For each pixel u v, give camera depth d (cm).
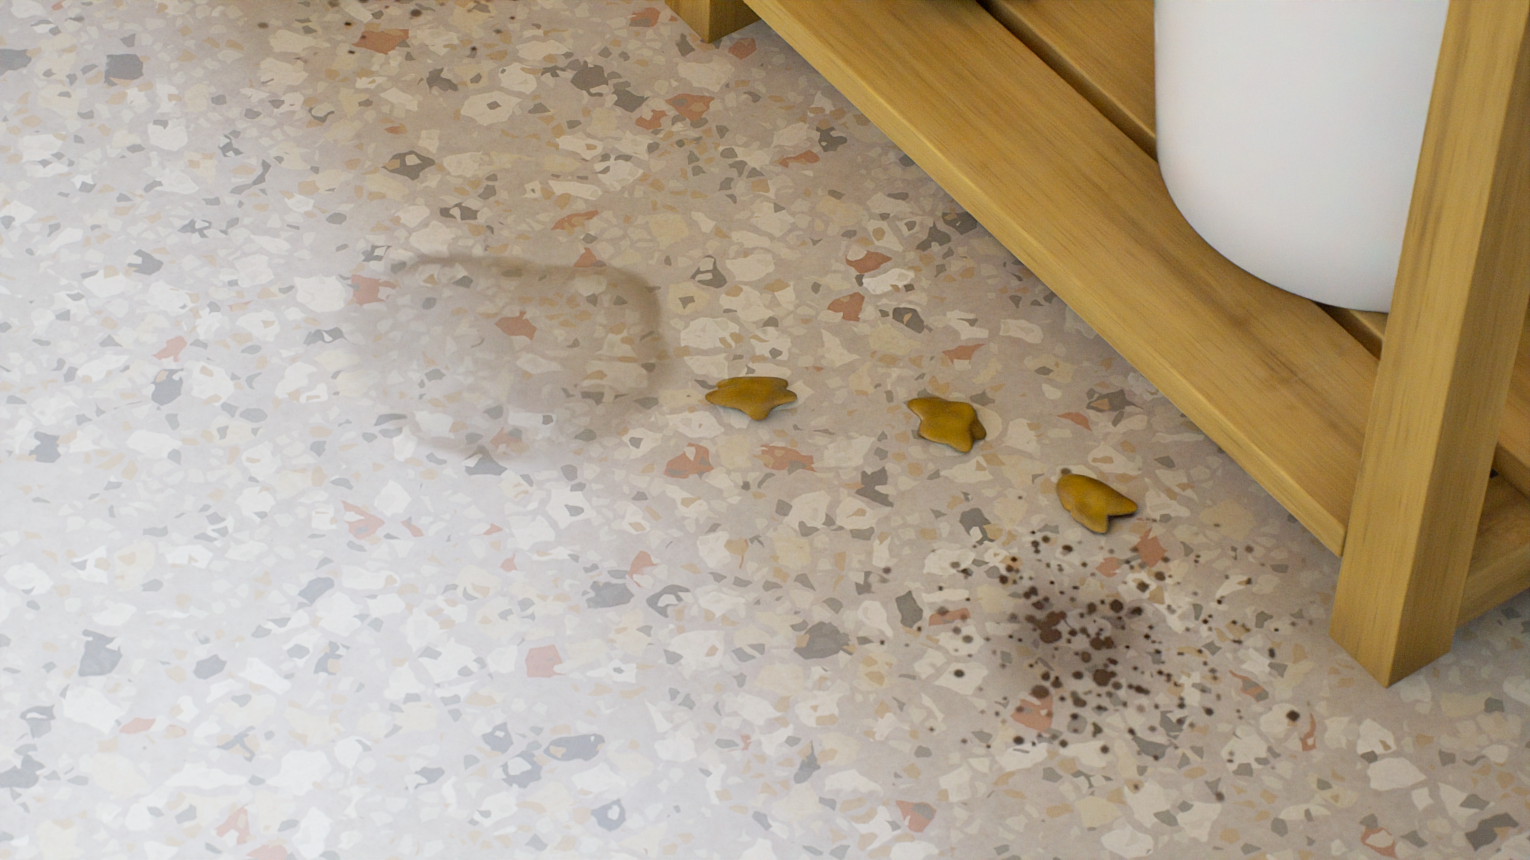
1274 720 196.6
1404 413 187.1
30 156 219.7
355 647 198.1
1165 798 193.3
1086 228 208.0
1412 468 188.4
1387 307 203.9
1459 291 180.0
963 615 200.4
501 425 207.8
